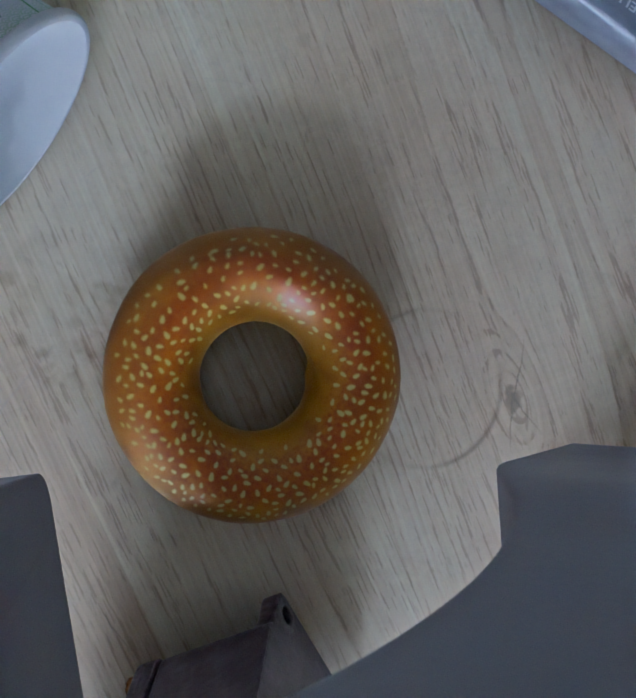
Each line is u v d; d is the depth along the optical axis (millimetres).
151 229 305
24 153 291
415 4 318
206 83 305
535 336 339
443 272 329
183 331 277
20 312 298
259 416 318
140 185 303
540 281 337
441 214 327
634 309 347
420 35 320
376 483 330
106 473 308
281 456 290
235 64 306
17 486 92
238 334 314
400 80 319
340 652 332
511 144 330
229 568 320
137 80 300
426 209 325
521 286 336
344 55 314
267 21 308
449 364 332
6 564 86
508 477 63
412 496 333
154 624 316
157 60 301
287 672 282
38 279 298
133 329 276
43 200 296
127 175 302
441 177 326
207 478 283
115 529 310
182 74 303
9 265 296
